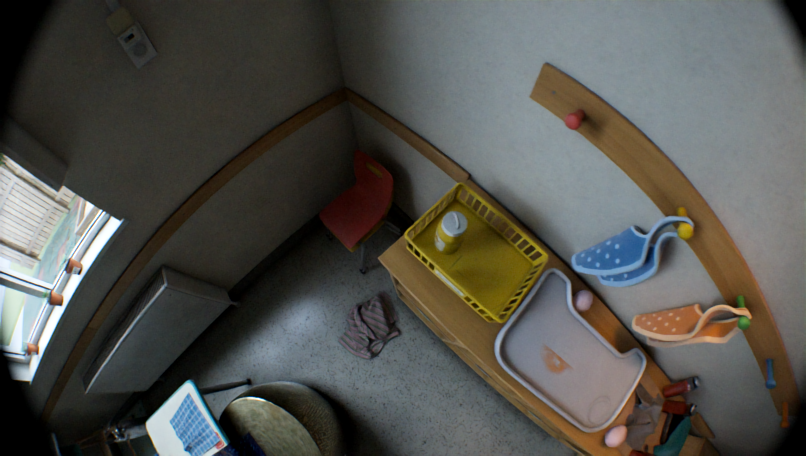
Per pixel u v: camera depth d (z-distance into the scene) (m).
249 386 1.023
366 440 0.951
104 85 0.212
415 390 1.098
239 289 1.250
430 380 1.125
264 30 0.501
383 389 1.095
